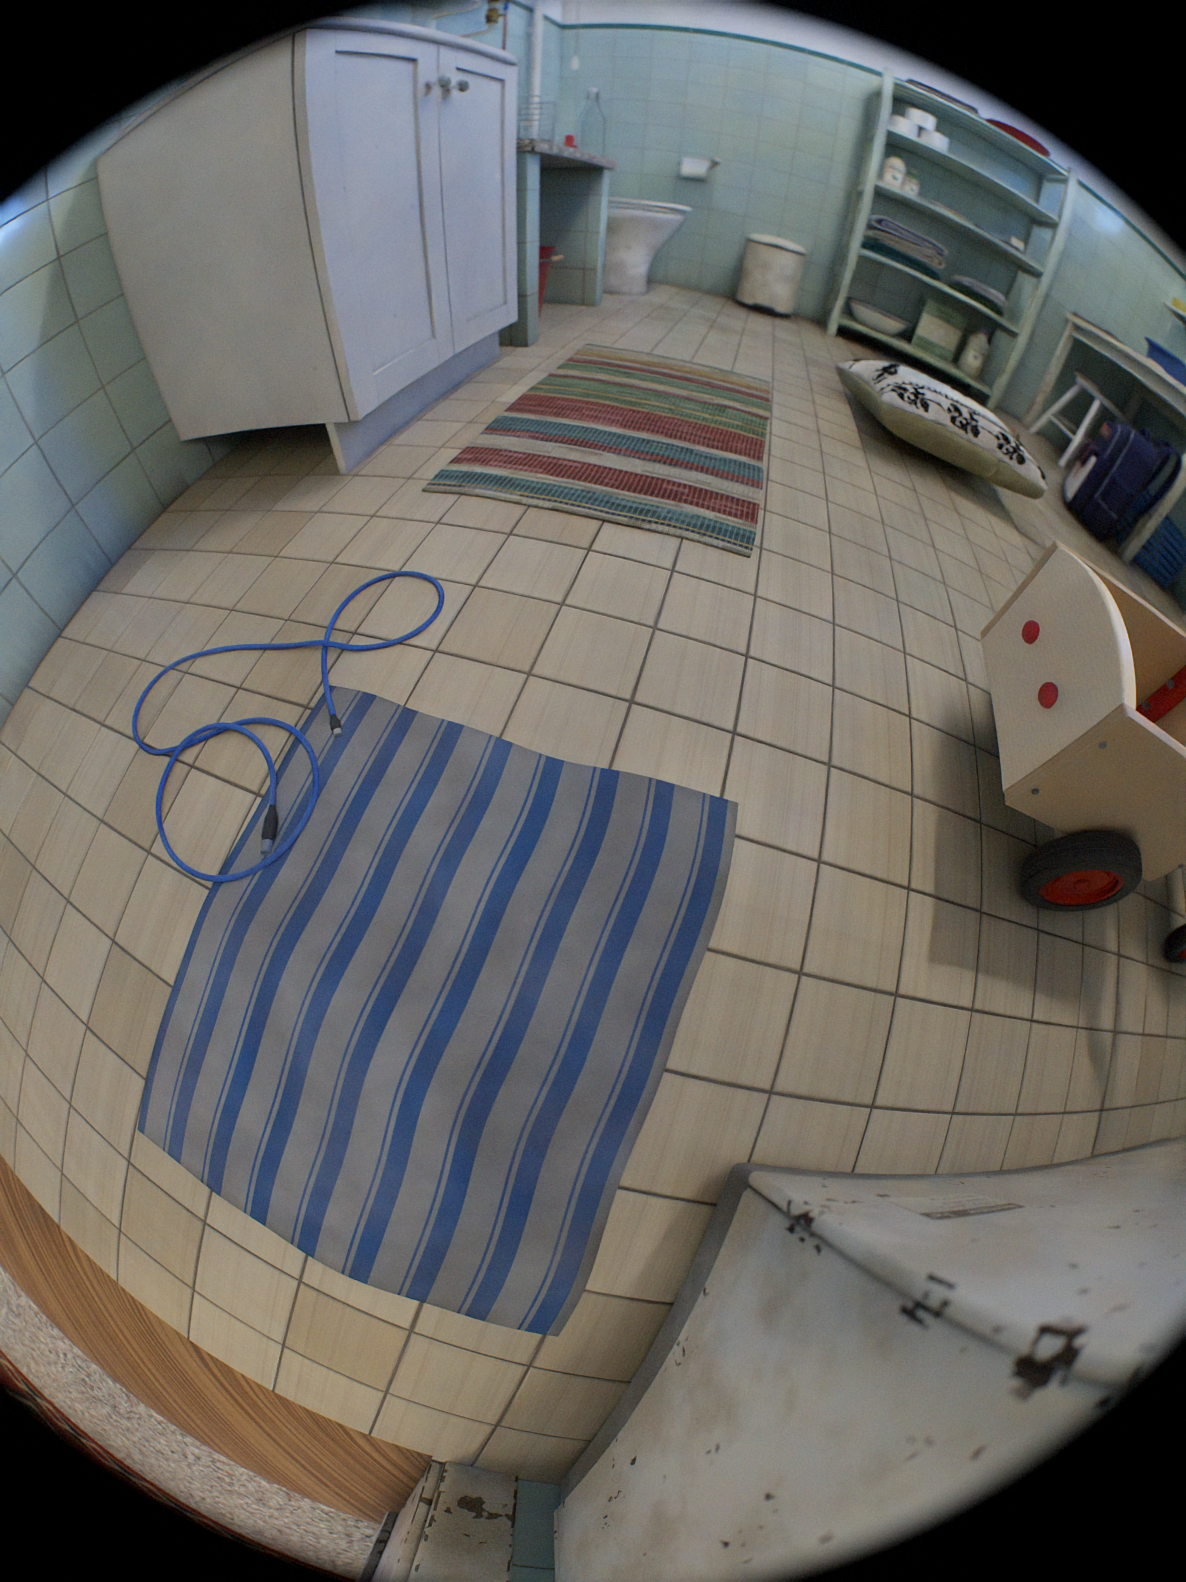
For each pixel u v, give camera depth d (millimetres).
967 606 591
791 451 734
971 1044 350
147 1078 315
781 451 730
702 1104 342
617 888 411
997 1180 217
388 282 443
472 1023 365
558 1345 246
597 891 410
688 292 1430
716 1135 331
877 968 385
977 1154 302
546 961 386
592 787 447
